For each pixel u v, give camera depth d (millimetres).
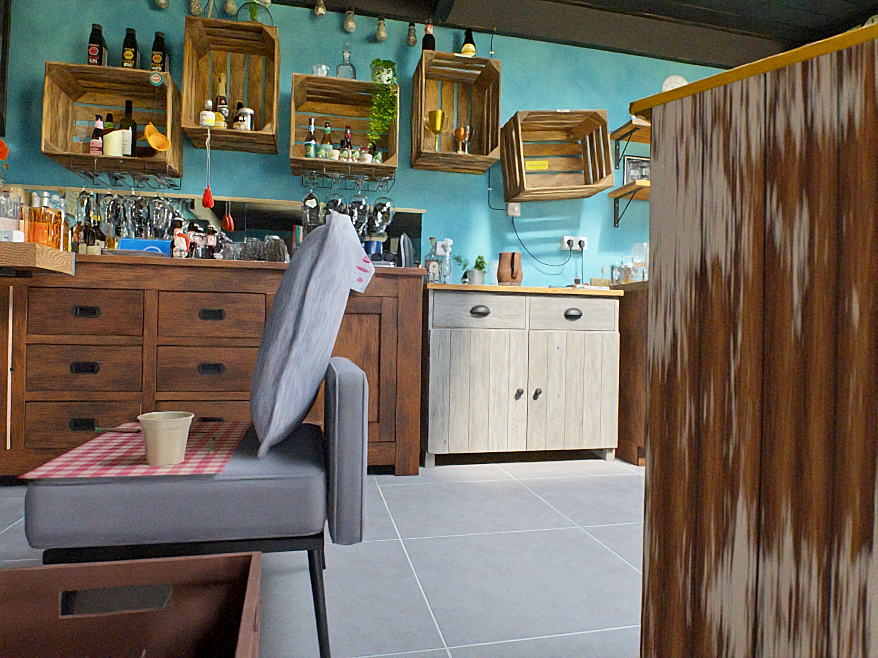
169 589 1339
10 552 1520
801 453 742
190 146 2719
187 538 937
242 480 957
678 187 883
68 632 775
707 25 3283
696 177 860
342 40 2883
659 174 908
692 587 852
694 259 861
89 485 903
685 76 3337
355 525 996
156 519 920
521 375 2657
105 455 1046
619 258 3236
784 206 764
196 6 2622
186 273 2242
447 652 1105
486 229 3056
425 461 2585
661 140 906
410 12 2912
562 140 3135
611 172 2878
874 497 678
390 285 2427
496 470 2573
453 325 2604
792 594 745
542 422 2681
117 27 2643
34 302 2120
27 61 2557
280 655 1080
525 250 3107
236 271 2285
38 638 765
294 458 1065
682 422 871
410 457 2446
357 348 2402
